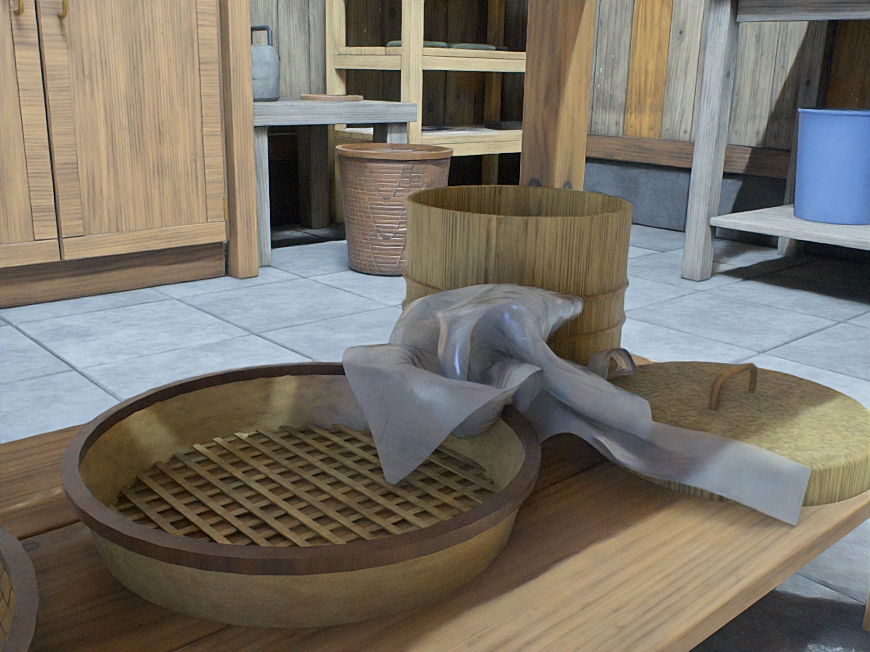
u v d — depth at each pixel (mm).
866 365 1566
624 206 847
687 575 523
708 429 650
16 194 1709
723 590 509
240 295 1943
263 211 2186
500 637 461
